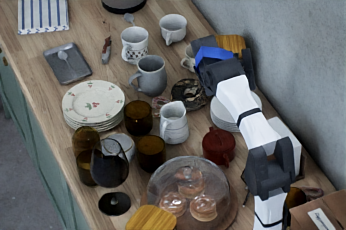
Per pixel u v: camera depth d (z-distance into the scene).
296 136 2.575
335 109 2.283
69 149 2.572
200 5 2.967
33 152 3.428
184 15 2.970
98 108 2.621
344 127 2.268
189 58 2.729
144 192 2.430
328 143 2.388
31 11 2.989
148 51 2.852
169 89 2.727
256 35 2.606
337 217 2.204
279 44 2.475
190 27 2.926
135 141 2.583
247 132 1.939
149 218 2.186
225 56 2.074
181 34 2.845
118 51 2.858
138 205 2.419
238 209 2.395
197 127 2.611
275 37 2.485
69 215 3.043
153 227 2.166
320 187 2.435
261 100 2.678
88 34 2.923
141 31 2.797
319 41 2.242
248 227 2.352
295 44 2.379
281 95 2.579
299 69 2.407
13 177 3.727
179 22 2.892
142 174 2.495
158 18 2.965
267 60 2.591
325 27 2.187
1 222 3.565
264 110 2.648
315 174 2.468
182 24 2.888
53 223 3.550
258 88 2.714
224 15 2.793
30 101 2.716
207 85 2.044
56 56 2.851
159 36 2.901
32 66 2.826
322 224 2.191
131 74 2.781
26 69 2.818
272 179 1.940
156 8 3.002
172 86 2.736
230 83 1.993
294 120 2.551
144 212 2.199
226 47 2.611
